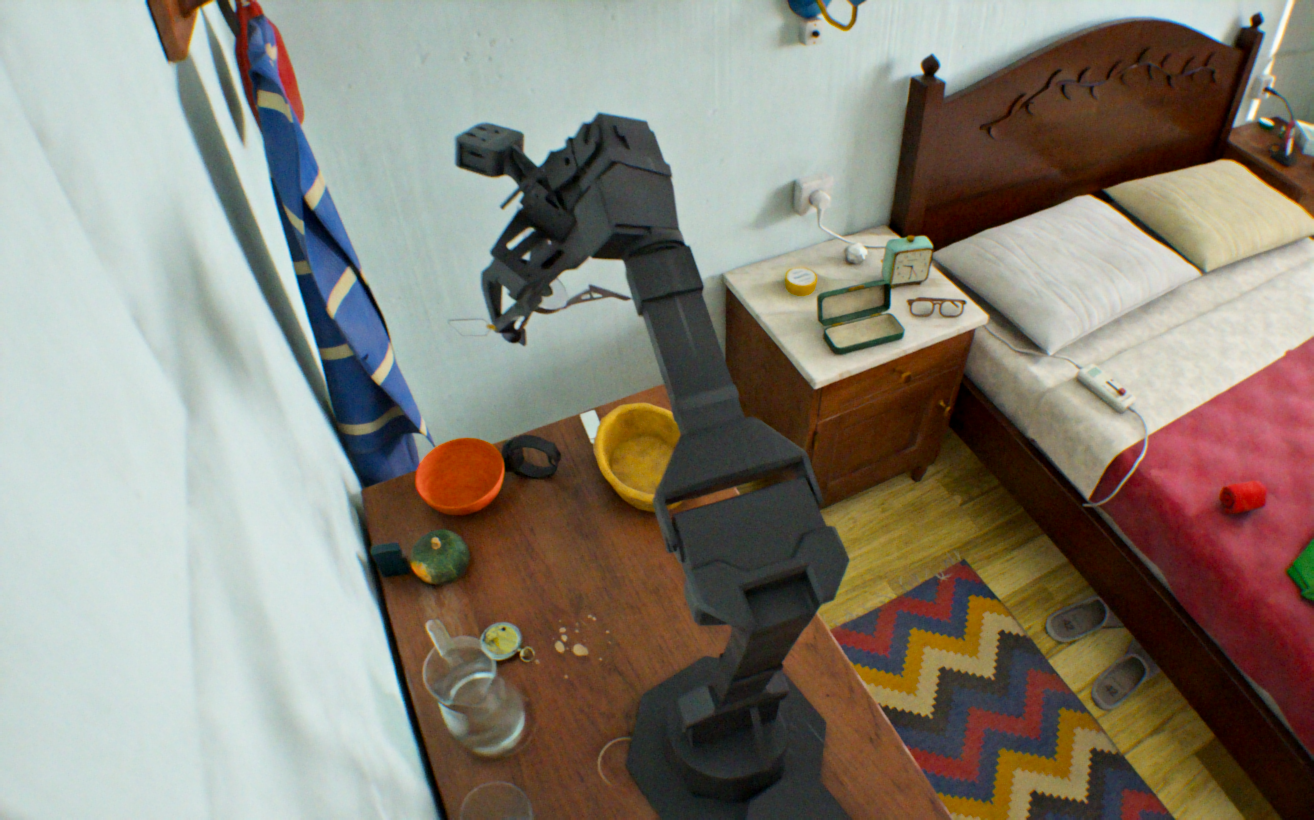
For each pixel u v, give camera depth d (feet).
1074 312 5.568
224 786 1.060
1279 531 4.335
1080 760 5.065
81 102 1.345
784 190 5.781
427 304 5.128
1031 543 6.435
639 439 3.697
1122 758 5.031
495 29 4.127
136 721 0.881
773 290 5.819
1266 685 4.059
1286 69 7.619
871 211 6.304
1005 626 5.891
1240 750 4.251
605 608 3.112
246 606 1.526
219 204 2.559
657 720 2.742
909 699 5.540
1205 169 7.002
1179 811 4.701
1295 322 5.697
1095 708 5.345
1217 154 7.598
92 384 1.110
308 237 2.950
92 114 1.402
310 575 2.203
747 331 6.014
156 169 1.833
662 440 3.684
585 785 2.607
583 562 3.268
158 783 0.866
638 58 4.609
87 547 0.928
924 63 5.310
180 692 1.051
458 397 5.760
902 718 5.437
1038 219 6.335
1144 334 5.843
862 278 5.889
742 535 1.590
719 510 1.619
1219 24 6.595
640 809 2.540
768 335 5.679
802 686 2.837
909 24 5.231
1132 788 4.863
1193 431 4.984
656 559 3.265
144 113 1.829
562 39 4.332
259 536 1.821
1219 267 6.450
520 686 2.883
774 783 2.555
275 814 1.206
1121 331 5.877
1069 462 5.296
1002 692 5.505
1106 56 5.959
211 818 0.968
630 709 2.806
